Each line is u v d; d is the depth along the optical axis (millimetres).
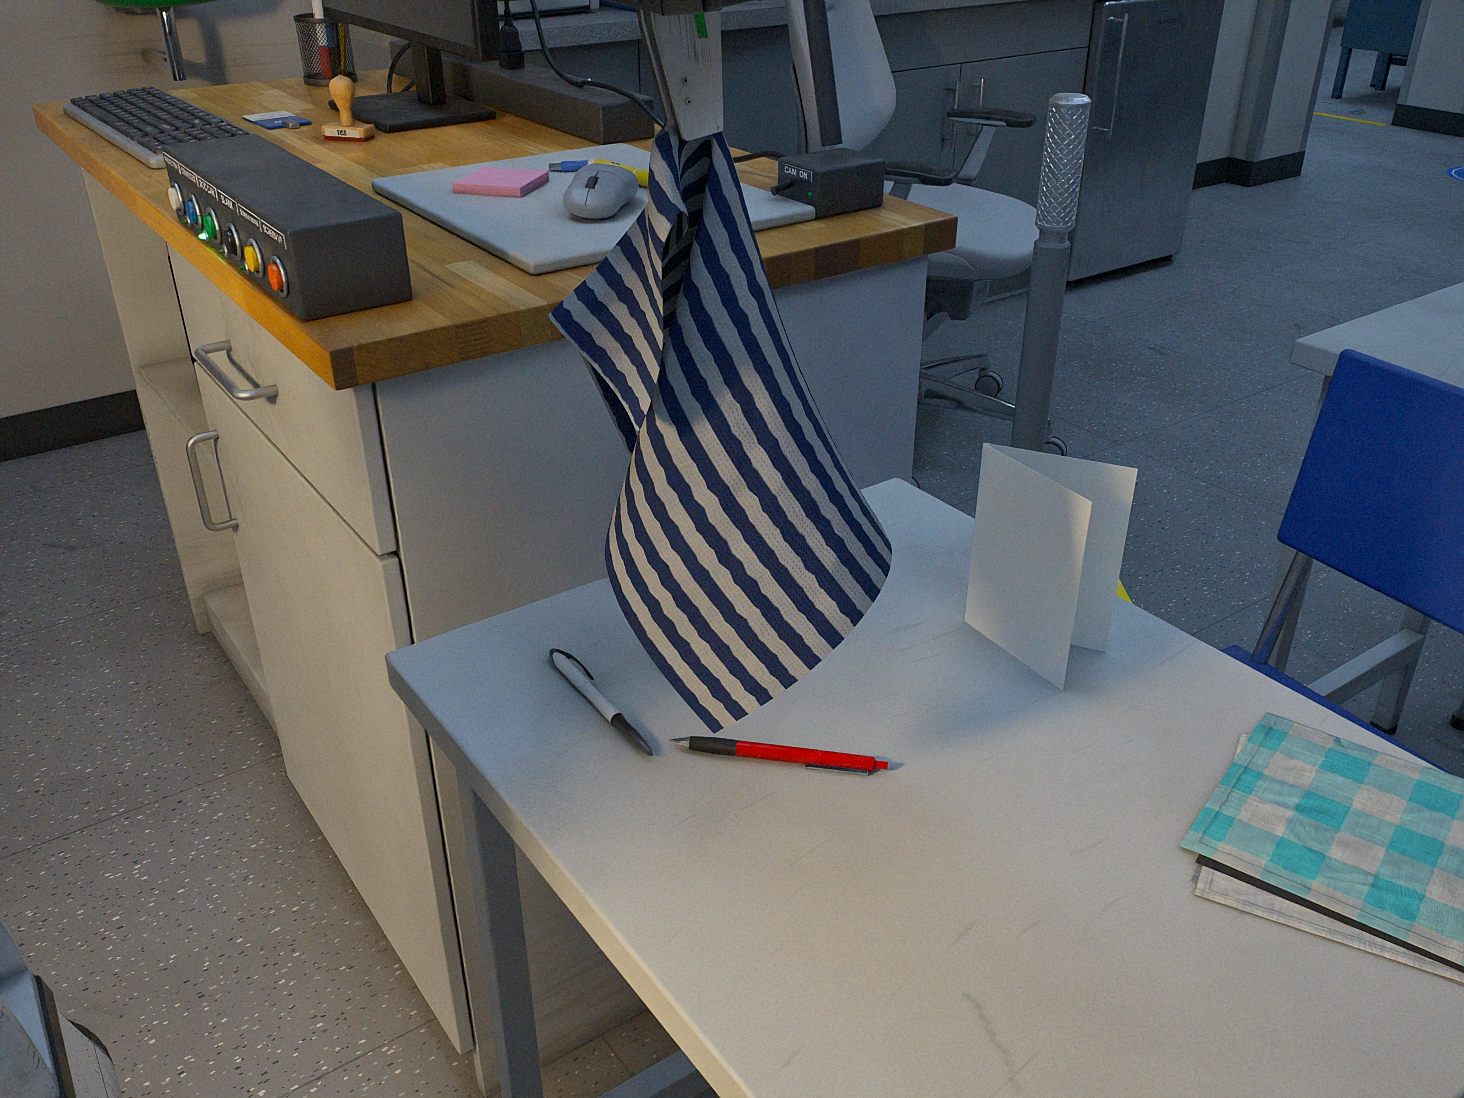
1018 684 883
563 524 1176
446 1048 1504
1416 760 809
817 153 1308
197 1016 1546
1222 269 4164
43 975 1602
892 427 1384
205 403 1510
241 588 2270
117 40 2718
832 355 1288
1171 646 924
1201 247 4385
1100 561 886
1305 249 4360
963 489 2777
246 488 1456
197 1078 1469
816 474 642
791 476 632
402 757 1214
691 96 564
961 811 769
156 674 2177
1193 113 3937
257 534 1480
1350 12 6603
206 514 1529
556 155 1467
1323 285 4014
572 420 1135
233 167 1154
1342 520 1311
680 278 647
